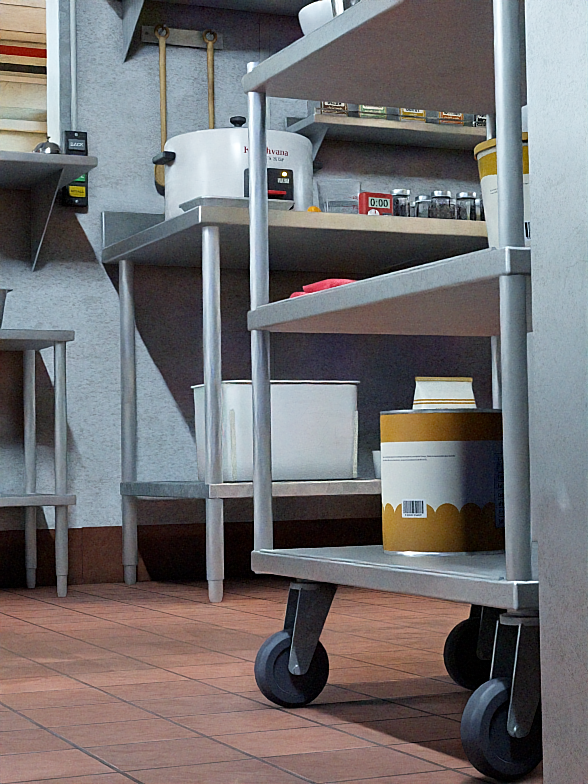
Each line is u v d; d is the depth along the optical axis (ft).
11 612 11.140
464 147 15.315
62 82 13.787
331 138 14.784
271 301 14.518
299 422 12.256
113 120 13.986
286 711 6.520
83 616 10.758
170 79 14.228
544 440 4.607
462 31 5.952
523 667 5.039
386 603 11.360
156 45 14.189
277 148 12.654
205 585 13.309
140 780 5.147
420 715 6.362
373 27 5.877
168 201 12.924
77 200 13.690
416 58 6.341
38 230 13.390
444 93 6.956
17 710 6.665
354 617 10.384
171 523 14.021
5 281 13.515
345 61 6.371
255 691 7.104
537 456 4.641
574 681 4.461
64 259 13.739
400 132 14.564
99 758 5.545
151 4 14.188
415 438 6.244
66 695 7.076
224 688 7.215
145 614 10.828
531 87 4.679
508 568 4.902
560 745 4.524
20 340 12.392
